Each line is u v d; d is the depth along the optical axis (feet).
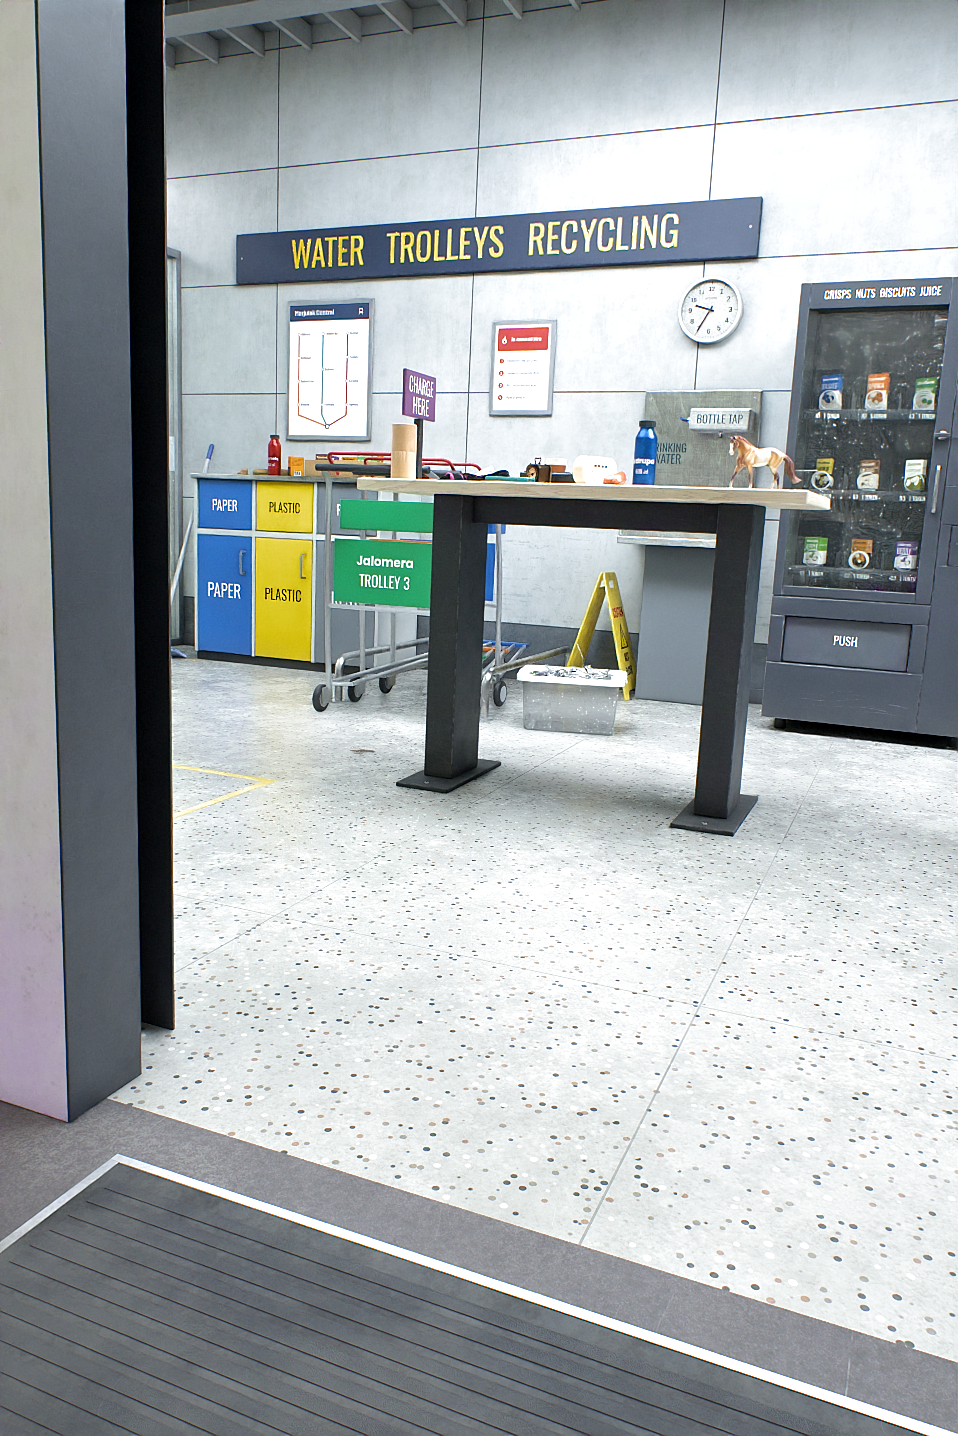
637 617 17.978
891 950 7.264
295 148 19.120
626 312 17.283
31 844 4.647
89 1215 4.201
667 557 16.833
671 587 16.881
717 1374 3.549
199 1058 5.445
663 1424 3.338
